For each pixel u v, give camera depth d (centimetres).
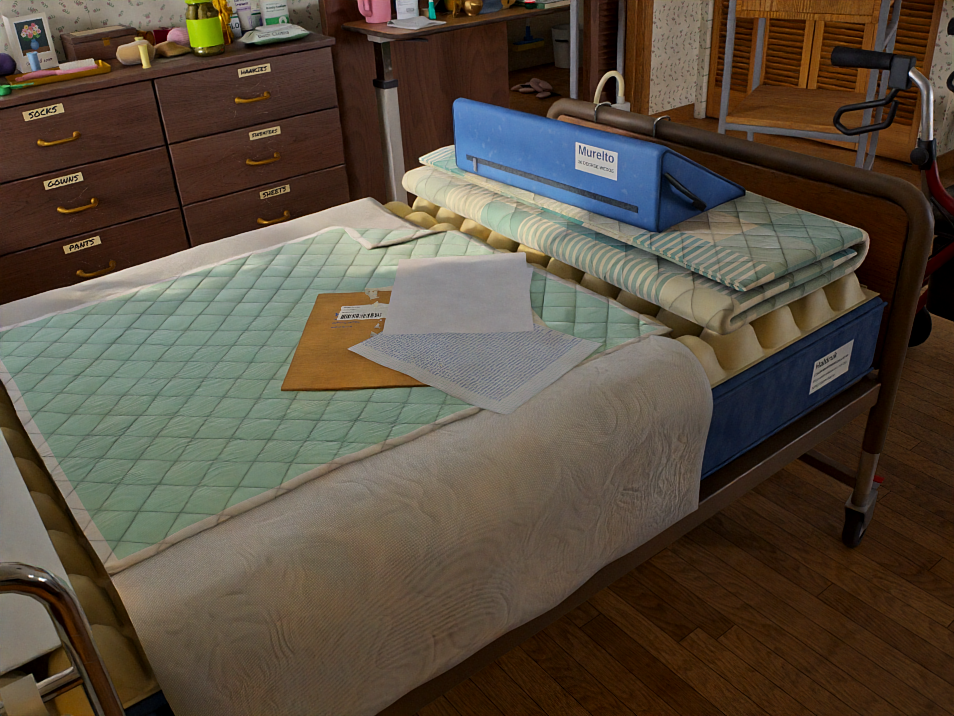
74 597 60.2
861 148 265.5
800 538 174.3
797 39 396.7
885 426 152.0
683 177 129.6
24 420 106.4
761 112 284.5
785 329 124.9
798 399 130.9
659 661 149.5
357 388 109.0
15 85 219.8
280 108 263.6
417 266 141.2
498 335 119.1
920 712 137.0
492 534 92.6
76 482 94.5
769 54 412.0
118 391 111.4
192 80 243.7
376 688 92.0
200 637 75.7
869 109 259.0
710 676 146.1
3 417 111.6
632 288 127.2
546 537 99.9
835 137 267.9
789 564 168.1
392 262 143.7
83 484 94.1
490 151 154.0
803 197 149.2
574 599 111.7
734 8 264.6
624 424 102.8
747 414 122.5
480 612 96.2
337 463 95.1
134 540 85.9
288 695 83.3
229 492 92.0
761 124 277.5
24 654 73.5
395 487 89.8
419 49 322.2
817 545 172.3
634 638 154.3
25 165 224.9
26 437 113.8
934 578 162.4
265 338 122.4
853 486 161.7
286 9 275.8
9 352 122.5
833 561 168.1
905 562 166.6
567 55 575.7
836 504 182.7
